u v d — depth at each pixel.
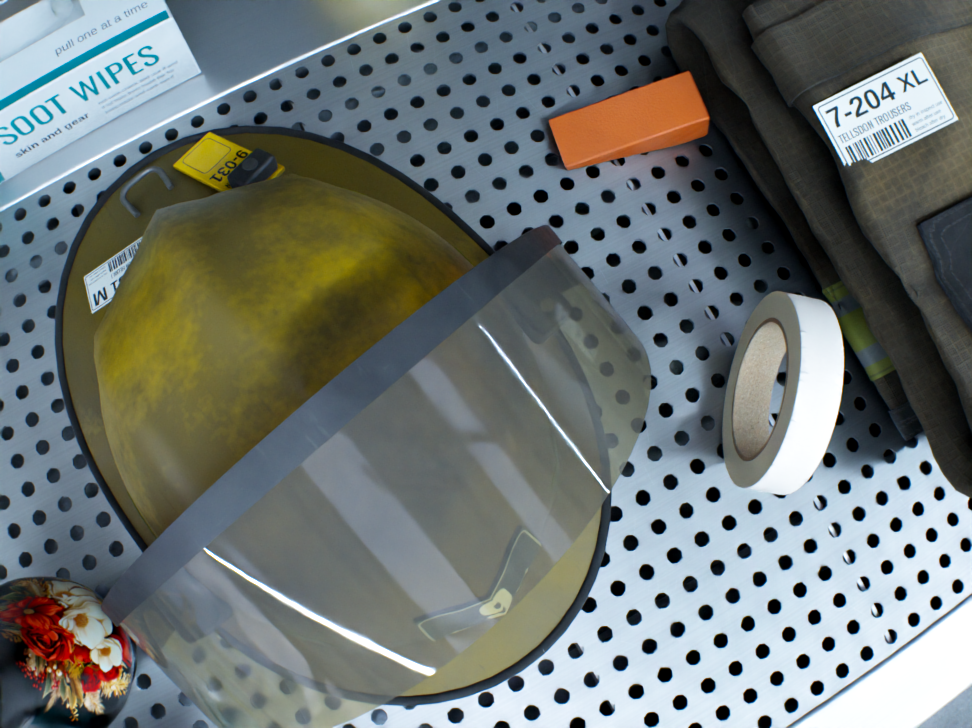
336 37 0.524
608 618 0.446
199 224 0.327
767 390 0.459
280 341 0.295
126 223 0.476
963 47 0.421
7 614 0.353
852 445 0.704
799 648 0.445
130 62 0.465
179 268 0.310
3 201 0.491
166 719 0.424
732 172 0.511
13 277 0.542
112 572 0.442
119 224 0.477
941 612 0.451
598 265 0.493
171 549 0.260
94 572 0.441
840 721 0.435
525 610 0.423
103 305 0.456
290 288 0.308
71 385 0.458
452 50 0.525
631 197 0.504
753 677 0.441
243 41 0.522
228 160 0.480
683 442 0.700
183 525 0.256
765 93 0.456
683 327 0.724
